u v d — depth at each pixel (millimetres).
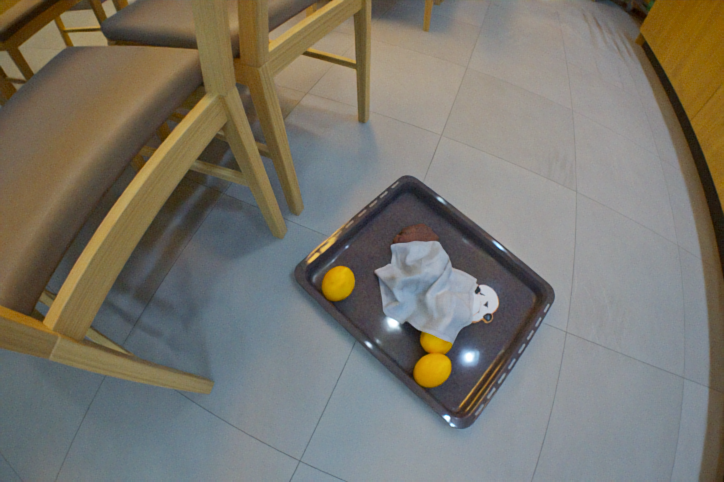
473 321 643
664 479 448
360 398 572
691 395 543
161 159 328
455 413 546
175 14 430
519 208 799
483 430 543
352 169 834
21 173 261
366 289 678
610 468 483
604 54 1373
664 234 788
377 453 523
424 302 615
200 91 398
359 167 838
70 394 519
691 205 864
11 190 249
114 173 294
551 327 646
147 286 656
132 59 361
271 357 602
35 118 307
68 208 250
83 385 533
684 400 539
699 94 916
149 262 684
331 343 621
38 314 265
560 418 548
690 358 593
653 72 1390
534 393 576
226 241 719
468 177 840
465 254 727
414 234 721
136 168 700
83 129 292
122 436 496
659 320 650
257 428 534
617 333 637
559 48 1311
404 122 932
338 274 611
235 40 396
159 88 325
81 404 513
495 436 537
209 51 327
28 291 217
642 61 1442
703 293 689
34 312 260
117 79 337
